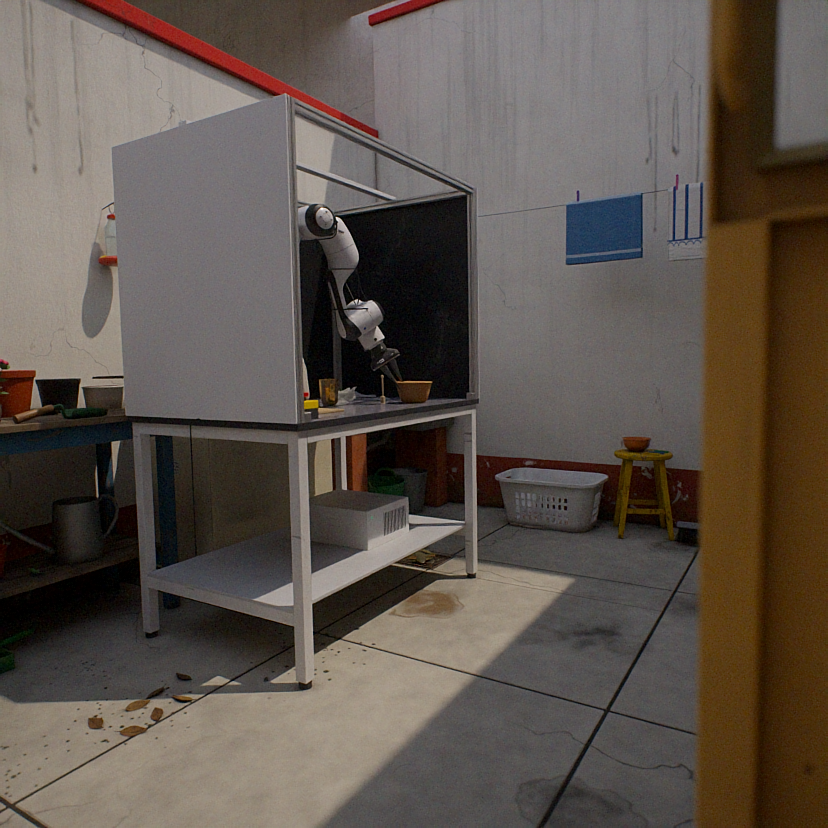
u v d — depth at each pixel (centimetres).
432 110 406.7
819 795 37.5
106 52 267.0
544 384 381.7
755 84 35.5
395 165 423.9
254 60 503.4
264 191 174.6
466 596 253.5
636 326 351.7
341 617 235.5
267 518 285.1
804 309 36.1
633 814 131.5
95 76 263.2
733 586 37.6
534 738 158.3
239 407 186.0
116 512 243.6
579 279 366.1
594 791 138.6
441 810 133.6
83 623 233.8
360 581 272.8
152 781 144.6
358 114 456.4
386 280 290.7
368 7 445.4
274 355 177.3
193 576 213.0
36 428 198.0
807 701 37.5
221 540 262.9
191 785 143.0
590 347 365.7
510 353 391.5
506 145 382.8
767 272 35.7
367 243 294.6
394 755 152.5
